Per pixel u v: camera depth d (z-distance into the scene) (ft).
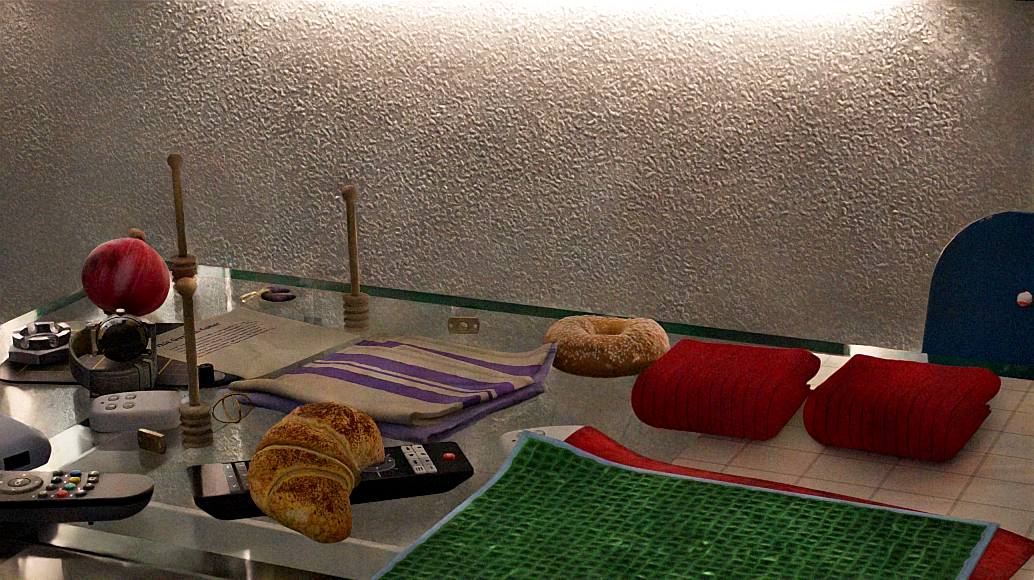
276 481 3.712
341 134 8.263
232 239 8.653
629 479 3.886
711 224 7.663
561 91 7.775
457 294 8.243
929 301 4.822
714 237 7.674
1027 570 3.528
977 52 7.038
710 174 7.606
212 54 8.424
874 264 7.427
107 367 4.655
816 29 7.265
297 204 8.456
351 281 4.862
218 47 8.401
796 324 7.631
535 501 3.794
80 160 8.886
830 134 7.356
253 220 8.577
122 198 8.846
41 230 9.097
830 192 7.420
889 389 4.052
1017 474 3.938
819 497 3.780
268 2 8.232
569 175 7.865
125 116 8.711
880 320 7.480
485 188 8.044
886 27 7.152
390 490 3.877
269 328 4.894
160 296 4.977
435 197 8.156
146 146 8.709
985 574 3.473
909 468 3.979
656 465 3.987
